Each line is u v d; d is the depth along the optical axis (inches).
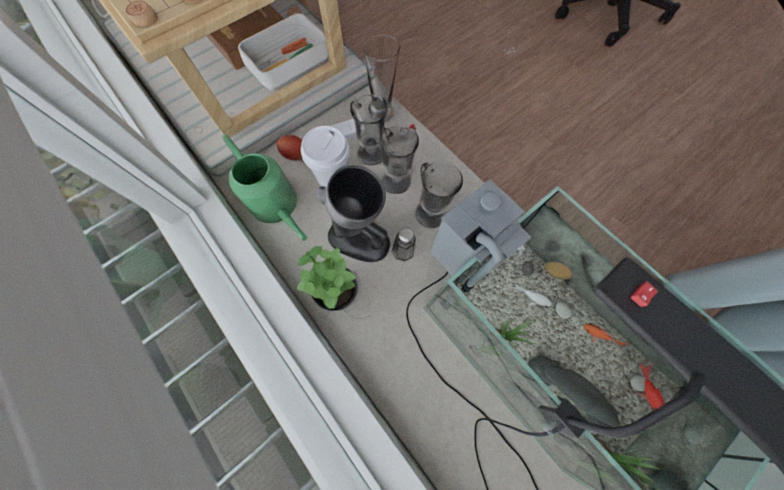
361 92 31.08
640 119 52.14
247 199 22.34
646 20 60.10
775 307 18.22
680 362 10.16
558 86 54.60
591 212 46.28
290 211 26.05
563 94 53.98
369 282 24.51
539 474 20.22
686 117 52.26
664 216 46.08
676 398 9.64
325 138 21.92
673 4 56.49
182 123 27.60
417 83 54.77
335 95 29.30
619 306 10.76
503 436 20.82
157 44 17.98
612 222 45.74
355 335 23.15
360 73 29.72
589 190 47.55
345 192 20.31
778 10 61.90
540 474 20.22
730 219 45.93
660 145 50.36
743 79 55.06
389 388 21.93
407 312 23.56
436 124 51.71
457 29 59.40
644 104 53.21
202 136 27.08
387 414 21.37
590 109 52.87
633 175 48.46
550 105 53.15
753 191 47.51
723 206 46.65
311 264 24.99
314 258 18.04
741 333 18.21
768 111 52.69
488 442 20.82
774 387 9.98
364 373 22.26
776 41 58.48
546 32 59.12
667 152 49.91
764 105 53.12
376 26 59.66
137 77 32.46
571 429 12.57
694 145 50.35
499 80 55.05
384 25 59.75
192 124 27.52
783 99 53.62
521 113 52.55
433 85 54.62
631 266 11.31
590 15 60.64
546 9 61.26
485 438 20.89
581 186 47.78
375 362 22.51
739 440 19.37
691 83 54.75
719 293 17.54
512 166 48.97
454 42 58.23
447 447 20.71
